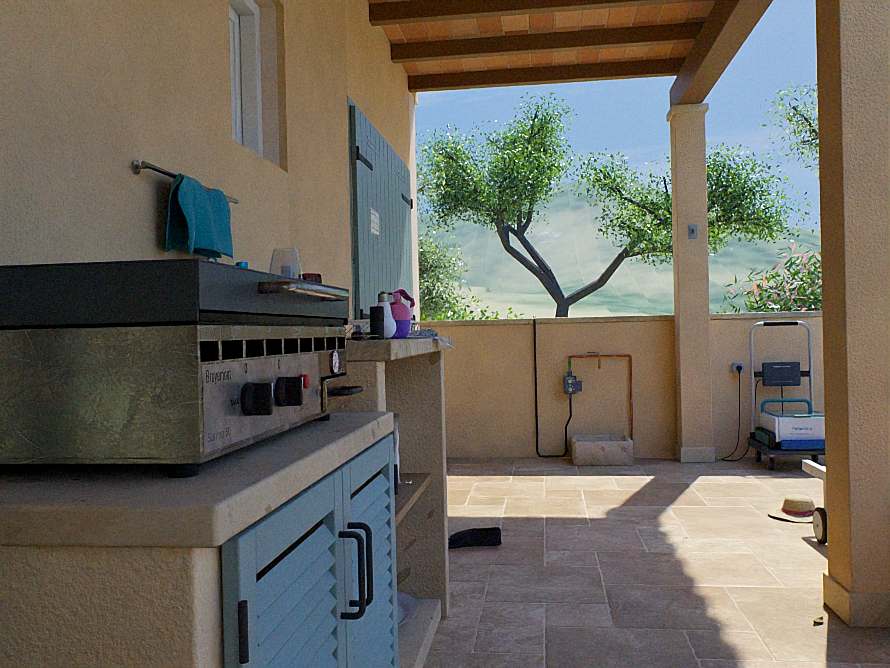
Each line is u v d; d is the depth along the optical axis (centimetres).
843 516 238.7
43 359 84.8
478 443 562.1
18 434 85.2
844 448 236.7
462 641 229.4
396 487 155.8
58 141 146.7
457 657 218.2
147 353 83.3
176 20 195.8
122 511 72.0
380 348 154.4
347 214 363.2
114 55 166.8
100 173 160.4
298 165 291.5
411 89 537.9
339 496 114.9
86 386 84.2
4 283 84.7
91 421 84.1
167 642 73.1
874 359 232.6
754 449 537.8
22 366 85.1
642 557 309.1
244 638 77.0
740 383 538.6
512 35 468.9
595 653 218.7
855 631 229.9
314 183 311.5
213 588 76.8
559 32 465.4
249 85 276.3
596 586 275.5
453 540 330.0
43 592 74.7
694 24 455.4
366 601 118.7
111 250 163.9
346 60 368.0
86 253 154.9
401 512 196.8
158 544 71.6
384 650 144.6
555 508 397.3
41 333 84.8
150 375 83.2
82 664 74.2
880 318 232.3
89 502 73.8
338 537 113.8
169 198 180.0
